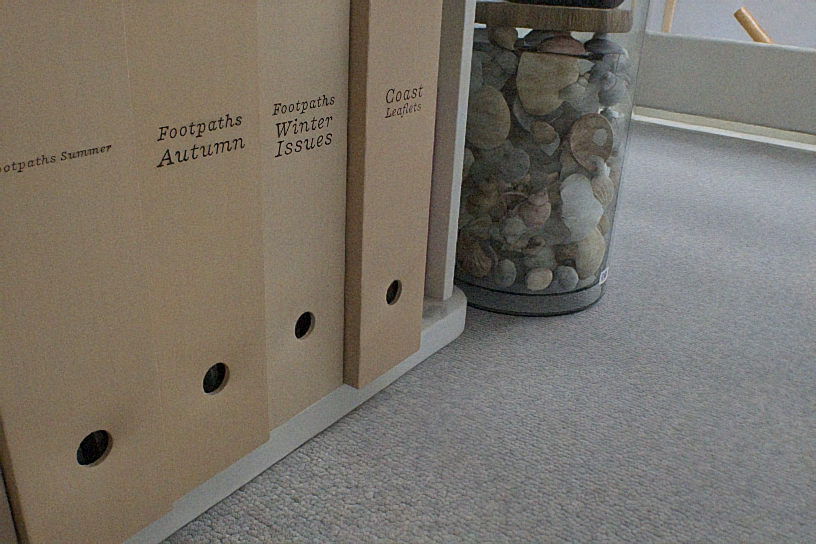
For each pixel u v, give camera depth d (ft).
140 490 1.382
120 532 1.368
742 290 2.948
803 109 5.334
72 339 1.170
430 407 2.064
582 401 2.129
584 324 2.595
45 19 0.993
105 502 1.318
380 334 1.934
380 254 1.830
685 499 1.745
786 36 7.787
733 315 2.723
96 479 1.286
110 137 1.129
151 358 1.319
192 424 1.476
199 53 1.244
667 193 4.218
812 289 2.994
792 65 5.289
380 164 1.726
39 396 1.146
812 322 2.698
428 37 1.746
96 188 1.133
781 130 5.759
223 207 1.387
